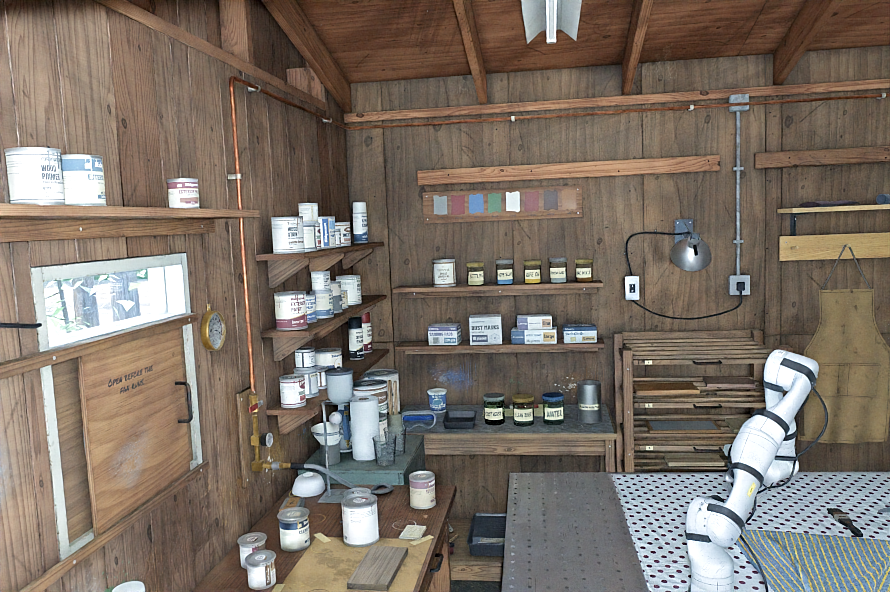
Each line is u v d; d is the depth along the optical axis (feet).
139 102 5.795
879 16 9.607
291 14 8.946
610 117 11.034
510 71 11.154
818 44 10.361
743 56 10.678
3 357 4.294
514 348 11.128
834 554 7.005
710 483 9.001
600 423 10.407
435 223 11.586
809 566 6.792
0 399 4.262
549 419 10.395
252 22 8.834
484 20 9.645
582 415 10.466
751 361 9.560
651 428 10.385
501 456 11.848
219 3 7.927
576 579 6.764
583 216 11.250
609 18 9.615
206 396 6.777
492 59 10.756
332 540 7.209
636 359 9.817
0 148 4.316
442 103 11.366
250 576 6.294
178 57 6.428
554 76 11.084
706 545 5.400
